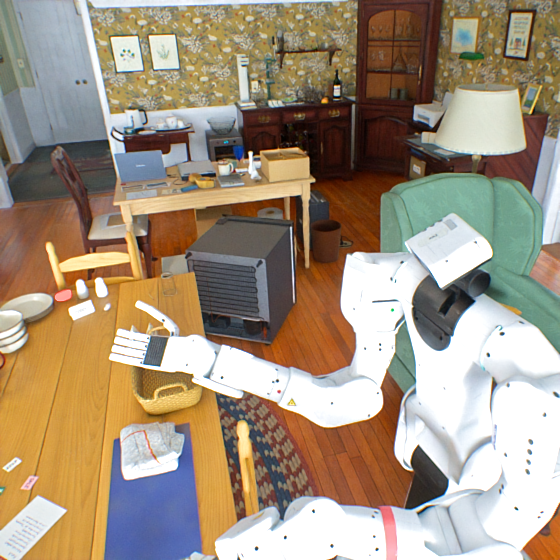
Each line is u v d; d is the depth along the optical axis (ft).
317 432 7.812
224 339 10.069
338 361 9.354
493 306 2.557
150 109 17.178
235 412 8.217
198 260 9.134
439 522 2.625
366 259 3.261
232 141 16.677
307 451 7.484
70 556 3.659
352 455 7.397
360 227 14.959
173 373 5.437
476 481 3.106
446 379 2.861
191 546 3.687
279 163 11.231
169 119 16.652
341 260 13.054
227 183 11.169
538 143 12.650
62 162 10.806
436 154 12.924
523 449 2.199
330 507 2.389
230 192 11.176
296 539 2.296
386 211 7.325
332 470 7.168
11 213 16.796
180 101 17.329
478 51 14.796
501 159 12.562
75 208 17.059
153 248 14.015
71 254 13.809
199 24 16.378
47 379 5.433
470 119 7.529
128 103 16.894
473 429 3.082
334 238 12.592
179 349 3.488
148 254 11.518
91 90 24.832
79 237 14.841
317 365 9.266
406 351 7.296
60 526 3.875
